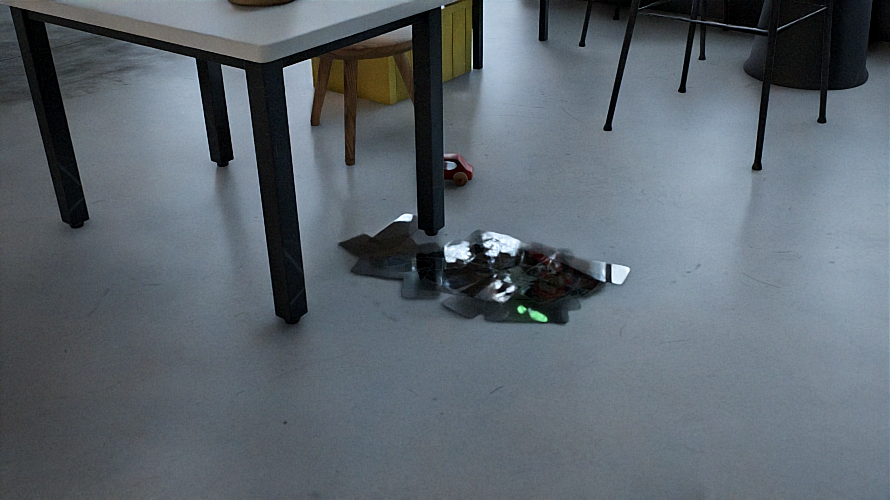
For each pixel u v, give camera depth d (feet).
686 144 7.075
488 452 3.876
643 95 8.172
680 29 10.273
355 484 3.710
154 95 8.351
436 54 5.148
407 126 7.521
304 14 4.217
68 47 9.893
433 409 4.145
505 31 10.291
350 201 6.199
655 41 9.823
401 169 6.695
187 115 7.839
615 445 3.906
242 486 3.708
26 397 4.265
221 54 4.258
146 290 5.148
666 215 5.939
